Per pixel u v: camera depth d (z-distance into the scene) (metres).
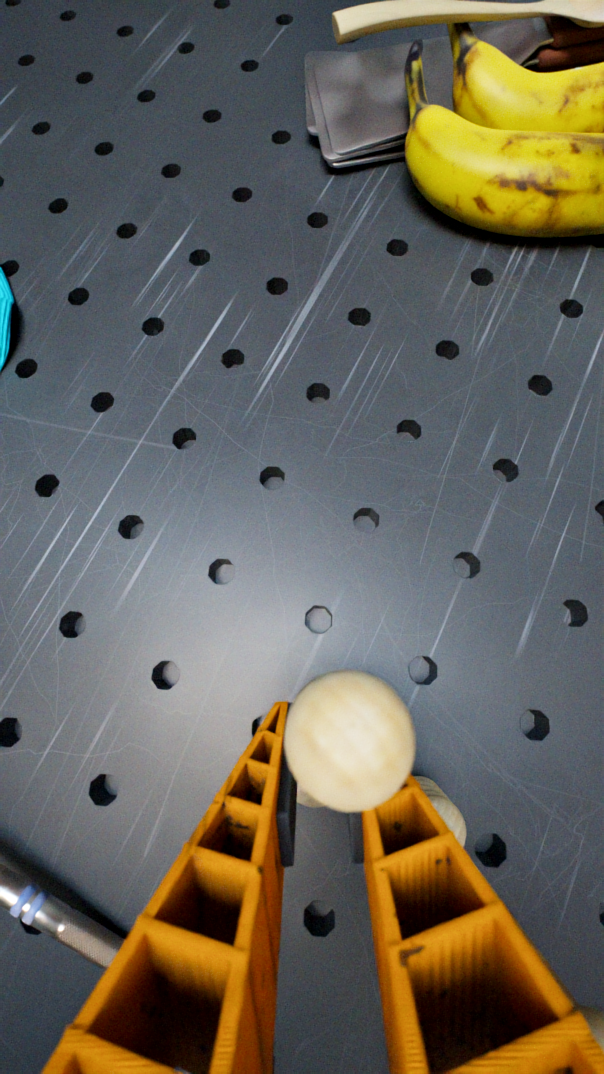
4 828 0.160
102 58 0.263
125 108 0.251
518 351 0.201
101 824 0.159
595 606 0.172
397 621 0.173
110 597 0.180
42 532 0.188
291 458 0.192
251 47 0.260
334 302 0.212
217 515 0.187
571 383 0.196
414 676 0.179
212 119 0.253
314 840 0.155
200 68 0.258
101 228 0.229
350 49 0.257
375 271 0.215
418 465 0.189
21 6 0.280
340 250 0.219
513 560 0.177
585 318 0.204
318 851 0.154
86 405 0.203
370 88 0.225
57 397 0.205
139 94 0.255
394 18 0.178
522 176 0.187
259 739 0.076
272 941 0.050
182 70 0.258
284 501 0.187
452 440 0.191
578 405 0.193
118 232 0.230
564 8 0.195
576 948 0.144
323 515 0.185
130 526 0.198
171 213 0.230
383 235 0.221
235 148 0.240
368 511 0.190
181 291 0.217
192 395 0.202
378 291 0.212
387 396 0.198
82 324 0.214
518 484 0.185
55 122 0.251
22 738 0.168
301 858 0.154
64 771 0.164
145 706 0.169
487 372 0.199
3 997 0.147
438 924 0.051
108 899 0.153
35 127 0.252
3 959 0.150
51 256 0.226
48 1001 0.146
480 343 0.203
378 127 0.221
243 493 0.189
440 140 0.193
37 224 0.232
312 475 0.190
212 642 0.174
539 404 0.194
